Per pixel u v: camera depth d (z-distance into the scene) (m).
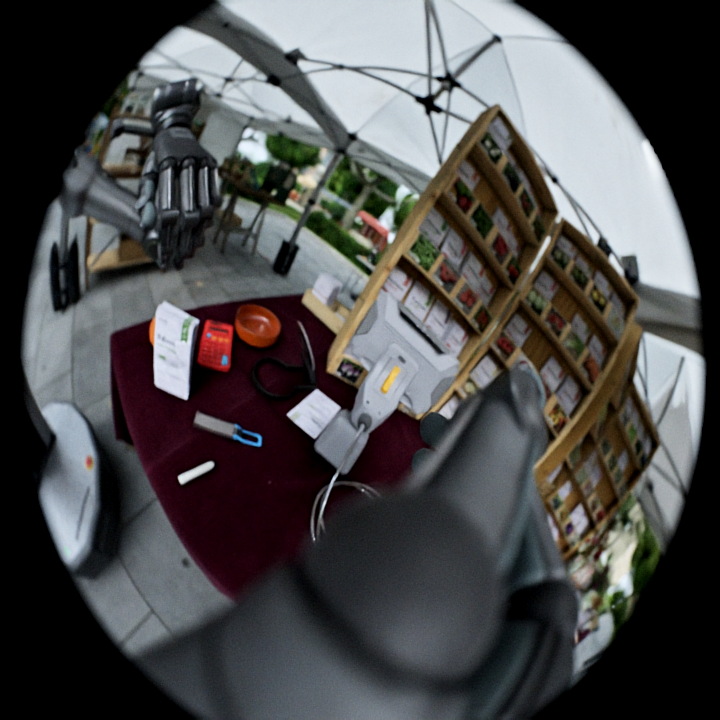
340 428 0.327
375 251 3.906
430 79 0.385
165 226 0.101
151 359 0.217
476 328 0.512
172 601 0.209
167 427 0.189
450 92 0.503
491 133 0.246
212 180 0.142
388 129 1.495
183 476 0.166
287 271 2.866
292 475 0.290
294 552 0.206
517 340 0.489
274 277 2.564
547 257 0.379
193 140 0.095
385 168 1.956
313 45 0.444
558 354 0.409
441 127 1.136
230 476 0.222
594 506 0.337
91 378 0.334
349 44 0.464
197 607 0.270
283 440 0.324
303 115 1.829
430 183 0.377
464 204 0.346
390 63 0.643
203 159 0.112
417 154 1.614
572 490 0.485
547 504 0.571
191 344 0.214
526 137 0.641
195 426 0.226
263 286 2.205
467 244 0.450
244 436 0.279
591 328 0.319
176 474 0.165
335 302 0.837
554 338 0.386
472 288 0.482
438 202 0.395
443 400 0.619
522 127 0.600
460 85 0.419
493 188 0.363
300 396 0.421
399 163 1.876
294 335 0.560
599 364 0.288
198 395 0.260
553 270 0.389
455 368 0.287
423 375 0.296
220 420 0.265
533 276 0.418
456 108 0.857
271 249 3.328
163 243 0.111
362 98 1.142
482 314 0.490
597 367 0.277
